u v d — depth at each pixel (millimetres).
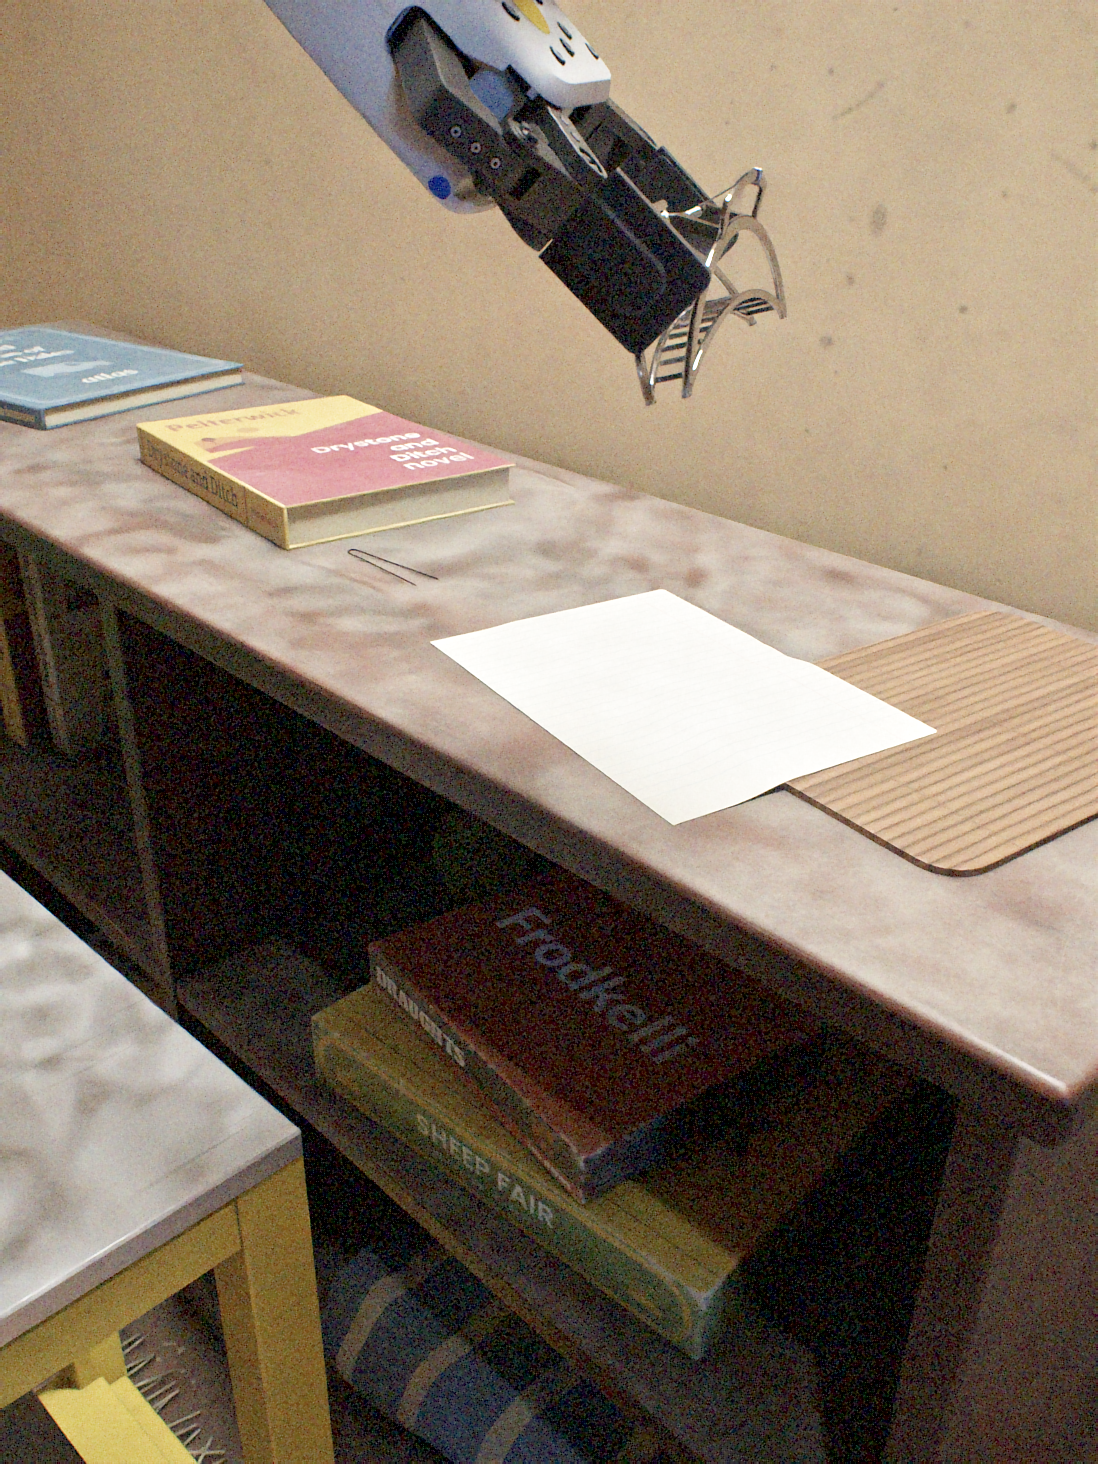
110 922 1056
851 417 796
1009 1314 504
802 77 747
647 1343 719
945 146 699
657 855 493
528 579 751
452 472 843
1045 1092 388
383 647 661
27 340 1243
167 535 807
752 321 459
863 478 803
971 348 725
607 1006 828
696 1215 731
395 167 1023
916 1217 801
